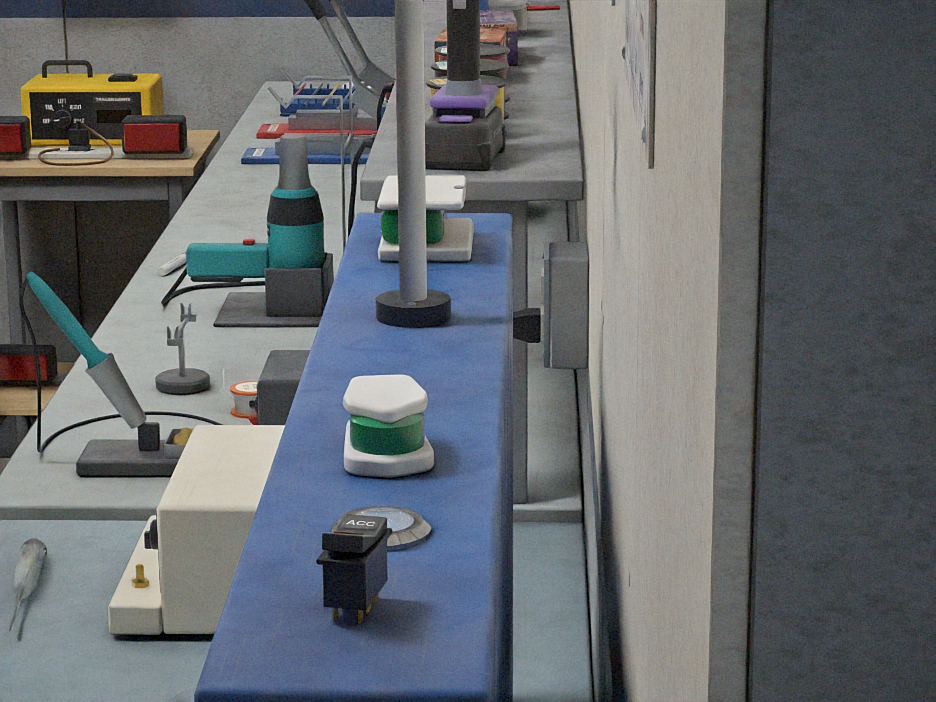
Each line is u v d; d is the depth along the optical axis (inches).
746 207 25.04
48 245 204.66
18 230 200.35
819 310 25.23
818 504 25.88
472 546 45.22
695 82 29.02
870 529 25.95
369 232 70.87
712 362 26.12
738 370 25.57
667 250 35.22
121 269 205.10
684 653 31.00
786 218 24.94
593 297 81.90
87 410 109.69
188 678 80.20
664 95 36.13
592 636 82.56
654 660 38.92
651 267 40.17
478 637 40.93
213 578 82.49
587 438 91.35
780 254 25.06
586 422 93.26
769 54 24.46
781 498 25.87
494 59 108.40
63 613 85.86
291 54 199.06
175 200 185.32
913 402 25.50
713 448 25.95
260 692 38.89
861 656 26.40
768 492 25.86
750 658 26.48
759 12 24.42
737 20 24.45
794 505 25.89
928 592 26.15
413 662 39.91
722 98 24.77
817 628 26.32
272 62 199.31
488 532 45.95
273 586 43.30
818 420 25.59
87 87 190.33
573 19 129.33
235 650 40.46
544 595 87.22
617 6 57.61
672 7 34.02
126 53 199.46
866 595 26.18
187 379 112.31
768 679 26.52
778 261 25.08
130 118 185.71
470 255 67.10
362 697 38.83
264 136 173.96
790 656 26.43
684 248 31.14
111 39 199.14
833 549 26.03
